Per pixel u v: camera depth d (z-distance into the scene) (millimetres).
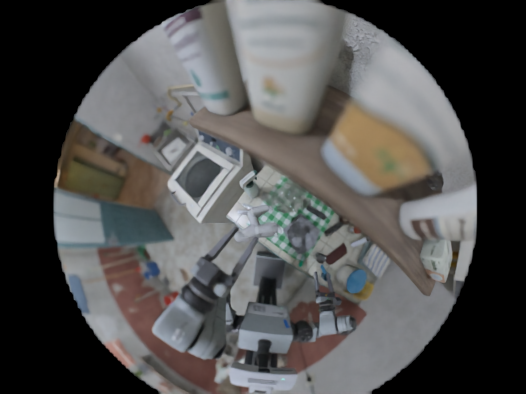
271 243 595
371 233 96
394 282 347
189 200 638
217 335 102
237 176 697
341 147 77
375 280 487
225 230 1504
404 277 302
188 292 115
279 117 100
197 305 107
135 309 619
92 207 436
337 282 520
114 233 612
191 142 783
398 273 356
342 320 211
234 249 1448
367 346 197
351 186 101
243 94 114
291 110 85
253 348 274
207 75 68
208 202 642
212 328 112
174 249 1495
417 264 73
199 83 81
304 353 437
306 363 342
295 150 115
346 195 102
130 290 770
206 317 132
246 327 316
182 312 96
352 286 404
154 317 761
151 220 1379
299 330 317
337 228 542
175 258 1465
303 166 111
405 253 81
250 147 121
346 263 538
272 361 228
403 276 312
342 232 576
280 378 103
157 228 1380
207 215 652
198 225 1543
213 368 562
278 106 86
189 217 1577
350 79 109
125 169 1993
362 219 96
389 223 92
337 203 104
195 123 141
